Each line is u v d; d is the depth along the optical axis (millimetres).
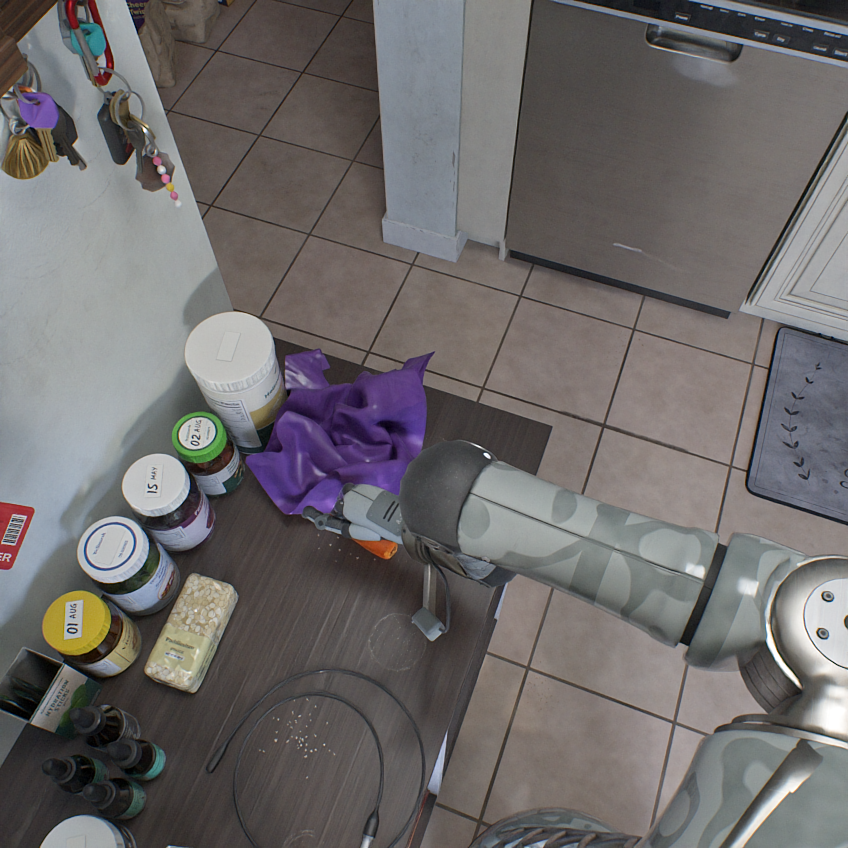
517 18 1552
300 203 2305
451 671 852
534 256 2171
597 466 1900
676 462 1905
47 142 577
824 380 2008
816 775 353
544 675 1668
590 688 1654
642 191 1773
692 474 1890
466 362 2042
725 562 426
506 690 1652
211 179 2350
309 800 791
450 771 1577
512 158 1845
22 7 556
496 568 699
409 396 925
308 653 860
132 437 898
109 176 721
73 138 610
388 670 852
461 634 870
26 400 709
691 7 1397
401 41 1682
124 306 805
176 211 840
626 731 1614
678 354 2055
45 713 748
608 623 1719
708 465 1902
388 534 780
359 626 875
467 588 895
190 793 794
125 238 772
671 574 434
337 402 992
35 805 789
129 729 788
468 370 2030
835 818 336
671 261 1916
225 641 866
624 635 1707
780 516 1839
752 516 1839
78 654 819
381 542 891
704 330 2091
